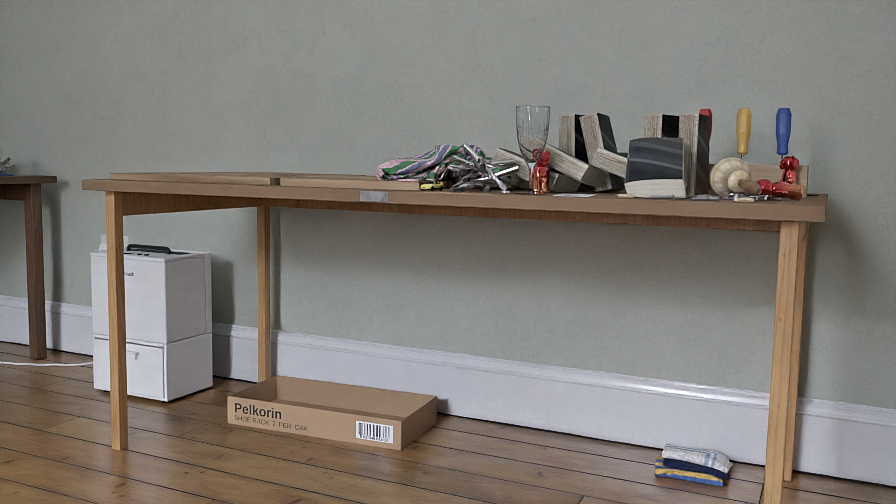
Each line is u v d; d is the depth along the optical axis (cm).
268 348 281.7
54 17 323.2
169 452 223.8
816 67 208.8
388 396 258.2
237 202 263.1
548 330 246.1
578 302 241.3
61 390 280.6
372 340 273.1
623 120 231.0
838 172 208.8
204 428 244.1
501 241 250.1
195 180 205.7
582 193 179.4
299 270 283.3
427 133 257.6
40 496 193.6
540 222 244.2
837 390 213.4
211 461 217.8
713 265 224.0
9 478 204.0
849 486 208.6
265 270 277.5
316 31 271.9
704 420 226.5
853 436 210.7
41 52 328.0
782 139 181.6
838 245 210.2
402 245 265.0
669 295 229.8
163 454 222.2
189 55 295.8
